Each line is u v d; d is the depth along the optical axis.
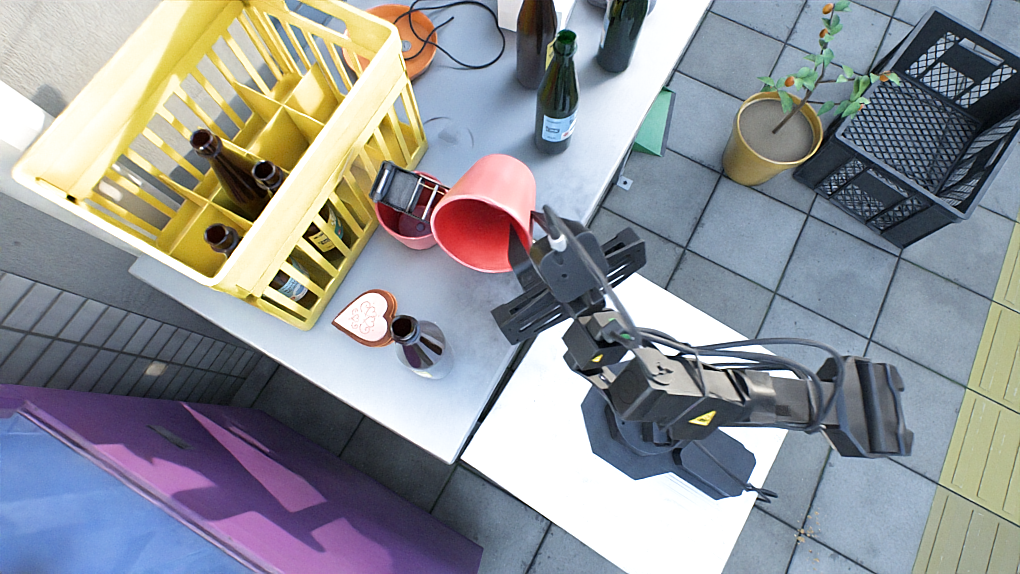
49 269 0.798
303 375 0.759
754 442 0.908
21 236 0.737
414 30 0.933
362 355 0.766
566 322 0.970
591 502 0.879
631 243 0.456
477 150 0.866
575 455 0.901
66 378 0.924
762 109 1.540
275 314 0.668
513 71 0.912
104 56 0.721
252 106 0.835
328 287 0.762
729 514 0.874
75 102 0.590
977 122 1.729
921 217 1.472
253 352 1.453
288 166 0.841
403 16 0.919
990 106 1.674
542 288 0.460
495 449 0.904
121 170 0.723
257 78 0.817
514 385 0.936
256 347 0.771
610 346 0.409
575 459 0.899
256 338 0.774
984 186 1.401
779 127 1.484
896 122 1.729
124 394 1.074
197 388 1.295
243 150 0.742
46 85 0.674
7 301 0.763
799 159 1.492
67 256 0.814
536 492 0.884
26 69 0.646
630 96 0.897
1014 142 1.440
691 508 0.876
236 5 0.720
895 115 1.737
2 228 0.709
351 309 0.769
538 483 0.888
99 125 0.623
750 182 1.630
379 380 0.756
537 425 0.916
